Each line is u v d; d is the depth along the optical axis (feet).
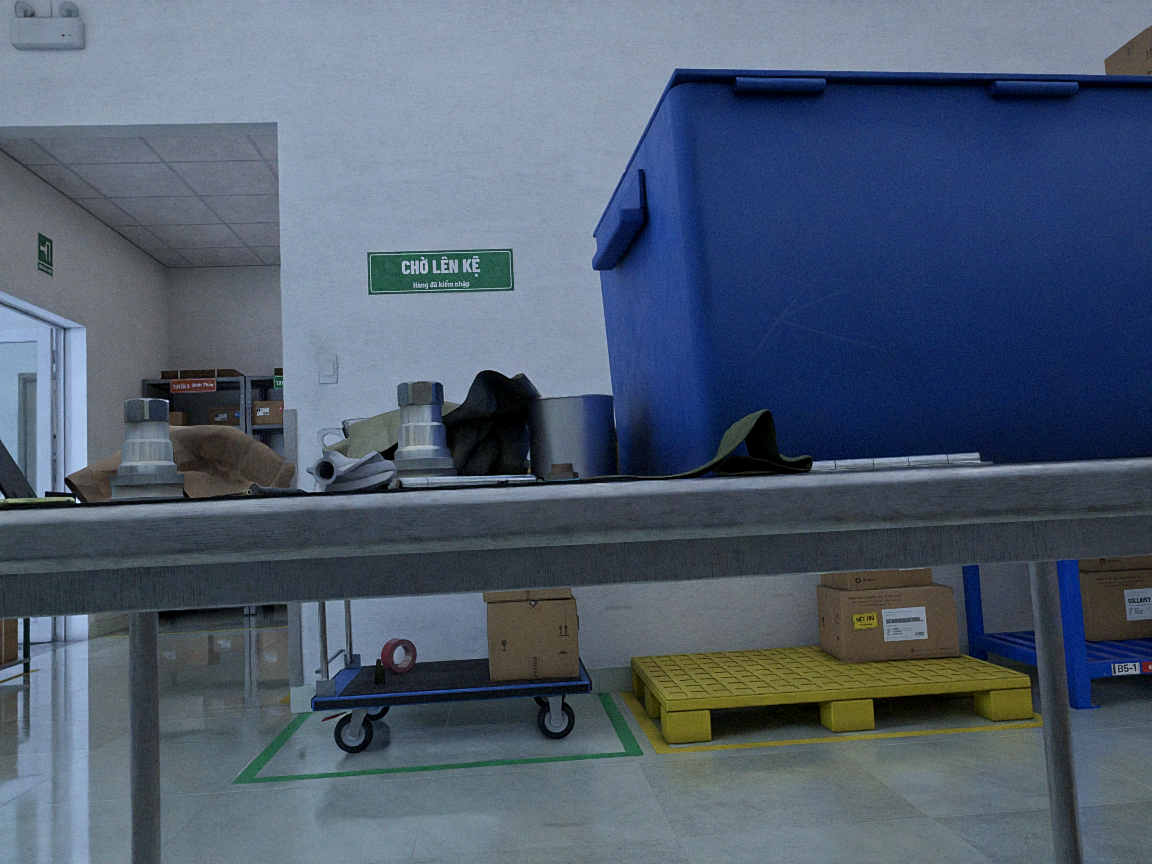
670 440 2.190
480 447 2.614
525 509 1.424
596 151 12.489
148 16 12.180
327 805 7.820
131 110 12.057
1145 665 9.909
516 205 12.341
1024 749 8.463
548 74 12.531
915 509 1.471
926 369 1.953
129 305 23.131
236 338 25.901
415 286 12.133
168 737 10.568
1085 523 1.661
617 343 2.750
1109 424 2.004
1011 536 1.649
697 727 9.237
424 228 12.219
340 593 1.551
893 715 9.959
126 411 2.295
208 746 10.058
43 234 18.834
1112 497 1.498
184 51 12.177
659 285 2.169
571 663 9.774
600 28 12.644
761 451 1.618
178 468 2.660
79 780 8.960
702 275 1.901
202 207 21.036
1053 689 3.235
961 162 1.983
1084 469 1.501
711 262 1.900
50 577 1.518
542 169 12.411
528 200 12.359
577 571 1.585
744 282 1.908
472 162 12.345
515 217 12.326
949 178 1.977
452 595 11.837
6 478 1.969
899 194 1.961
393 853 6.650
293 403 11.892
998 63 13.050
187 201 20.591
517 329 12.198
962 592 12.352
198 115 12.118
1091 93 2.030
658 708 10.326
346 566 1.556
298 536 1.394
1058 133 2.016
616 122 12.546
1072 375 1.997
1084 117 2.026
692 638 12.024
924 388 1.951
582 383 12.202
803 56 12.835
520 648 9.723
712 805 7.347
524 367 12.161
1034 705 10.098
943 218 1.972
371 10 12.419
